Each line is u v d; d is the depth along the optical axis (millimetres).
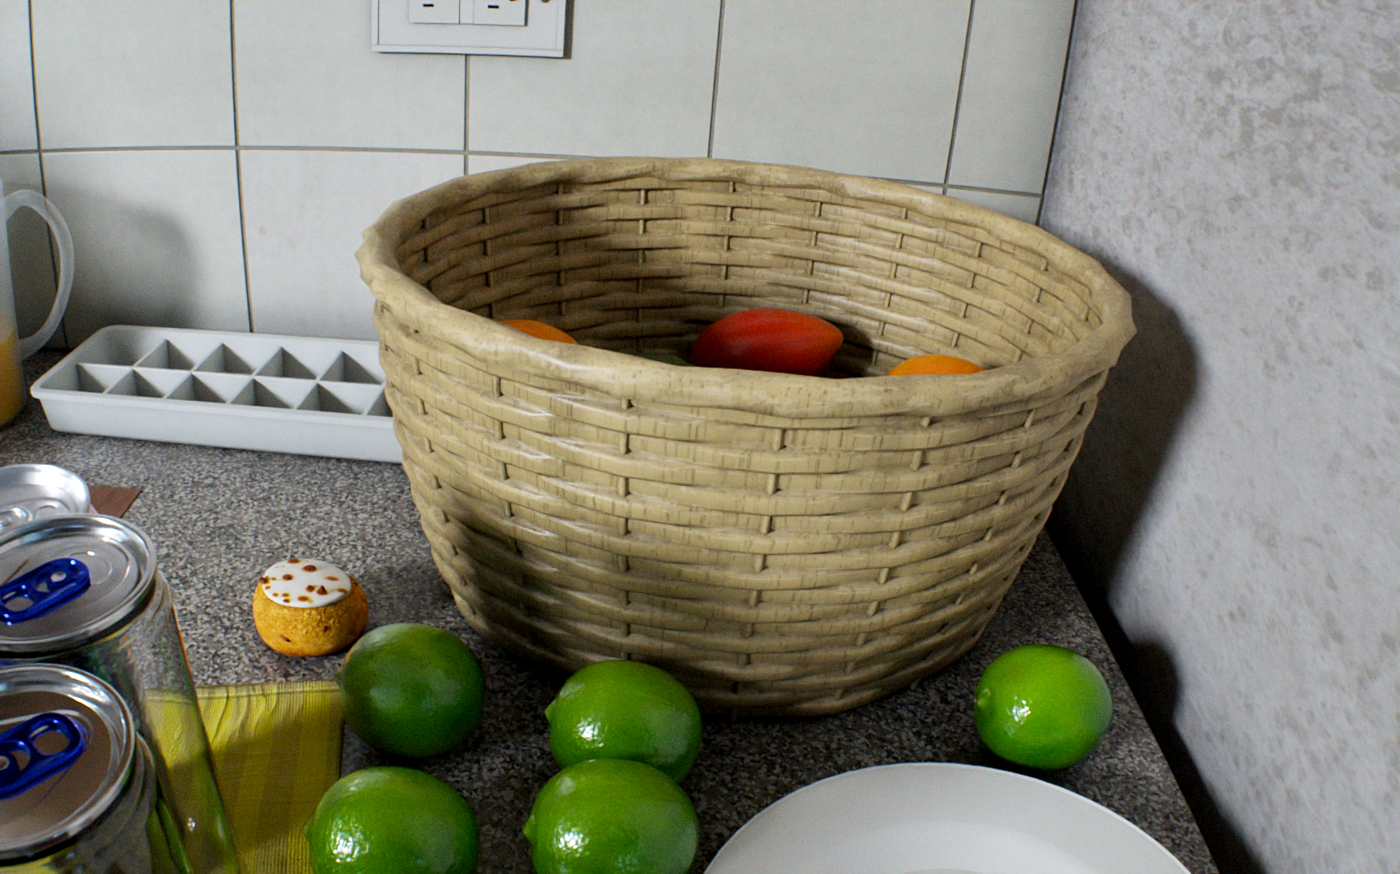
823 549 372
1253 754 393
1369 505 334
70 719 190
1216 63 448
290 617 430
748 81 630
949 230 565
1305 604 369
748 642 397
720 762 414
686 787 400
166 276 678
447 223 517
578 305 602
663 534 371
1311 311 376
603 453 357
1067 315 497
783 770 412
